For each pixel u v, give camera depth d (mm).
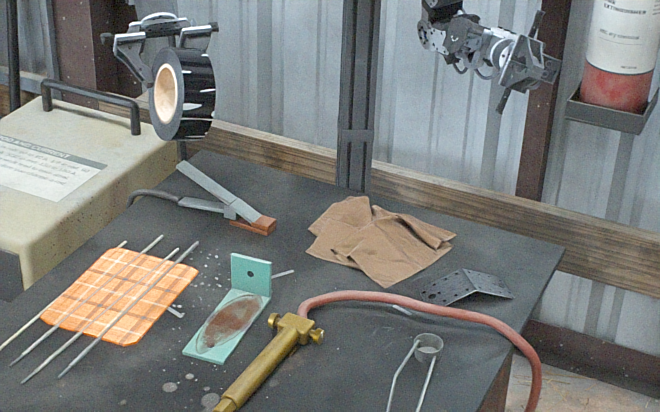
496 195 2413
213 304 1548
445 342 1485
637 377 2675
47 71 2801
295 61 2715
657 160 2400
